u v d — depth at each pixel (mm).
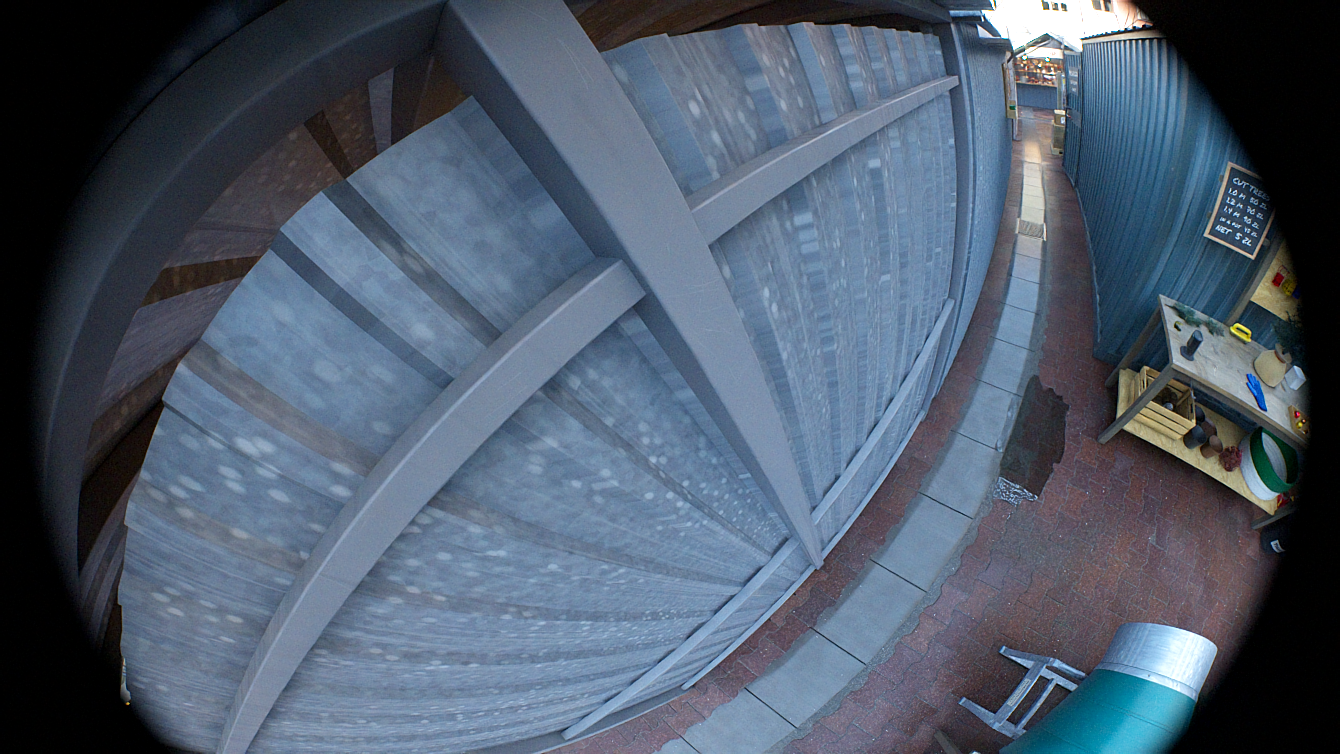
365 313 127
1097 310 1387
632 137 131
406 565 200
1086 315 1504
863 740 863
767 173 206
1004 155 1706
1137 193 668
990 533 1243
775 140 240
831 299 401
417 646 230
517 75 87
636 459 303
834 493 858
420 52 77
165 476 66
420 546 203
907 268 576
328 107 116
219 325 80
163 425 64
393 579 195
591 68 100
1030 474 1286
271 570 116
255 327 95
